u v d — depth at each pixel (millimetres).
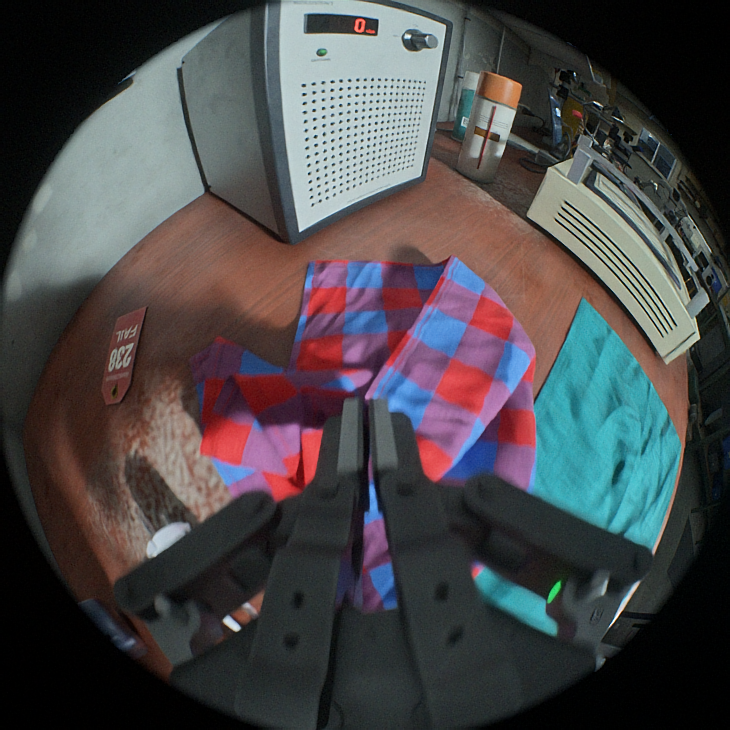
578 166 138
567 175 156
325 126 119
